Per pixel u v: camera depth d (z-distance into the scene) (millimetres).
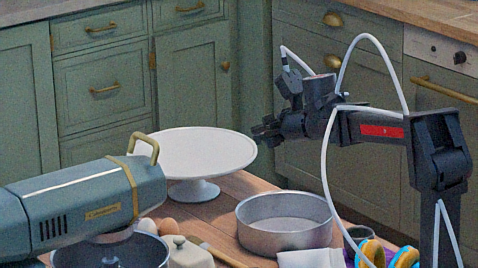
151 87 4969
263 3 4977
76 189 2218
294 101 2455
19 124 4651
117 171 2268
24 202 2167
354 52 4648
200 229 2861
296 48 4922
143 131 5006
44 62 4634
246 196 3012
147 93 4965
